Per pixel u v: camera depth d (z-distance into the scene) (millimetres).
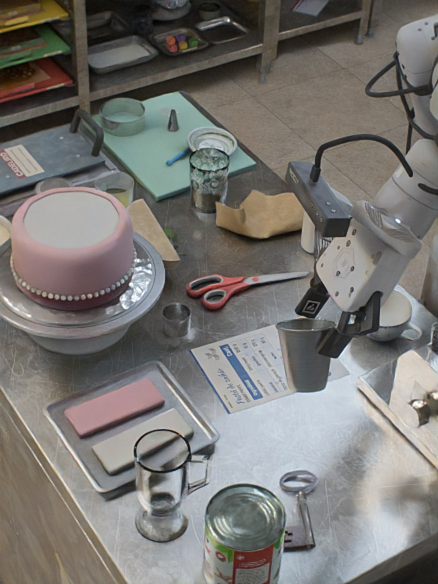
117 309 1655
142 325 1778
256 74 4148
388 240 1247
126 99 2205
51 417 1603
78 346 1721
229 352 1739
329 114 3961
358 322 1338
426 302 2016
